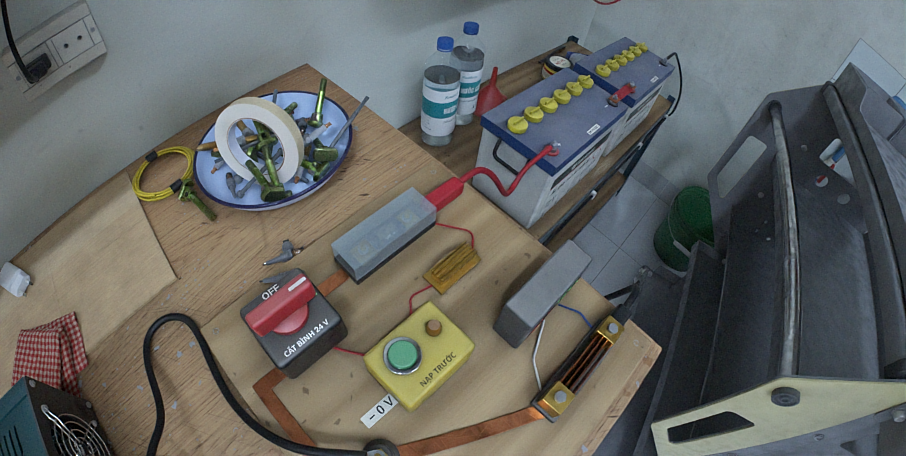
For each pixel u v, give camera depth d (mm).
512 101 727
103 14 311
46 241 380
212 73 498
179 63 444
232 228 429
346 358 351
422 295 392
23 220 360
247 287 392
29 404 198
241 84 552
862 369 458
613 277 1362
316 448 279
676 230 1290
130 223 411
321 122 511
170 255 400
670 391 791
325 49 632
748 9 880
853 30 654
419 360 312
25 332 292
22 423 188
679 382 804
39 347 289
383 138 526
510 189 603
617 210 1535
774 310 502
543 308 328
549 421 336
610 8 1240
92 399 298
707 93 1169
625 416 979
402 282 398
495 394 346
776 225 599
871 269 582
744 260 824
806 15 747
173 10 384
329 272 396
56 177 379
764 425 369
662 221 1533
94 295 354
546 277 345
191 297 377
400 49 770
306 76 594
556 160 651
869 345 485
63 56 283
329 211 454
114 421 292
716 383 652
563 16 1158
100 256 382
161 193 434
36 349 288
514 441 324
